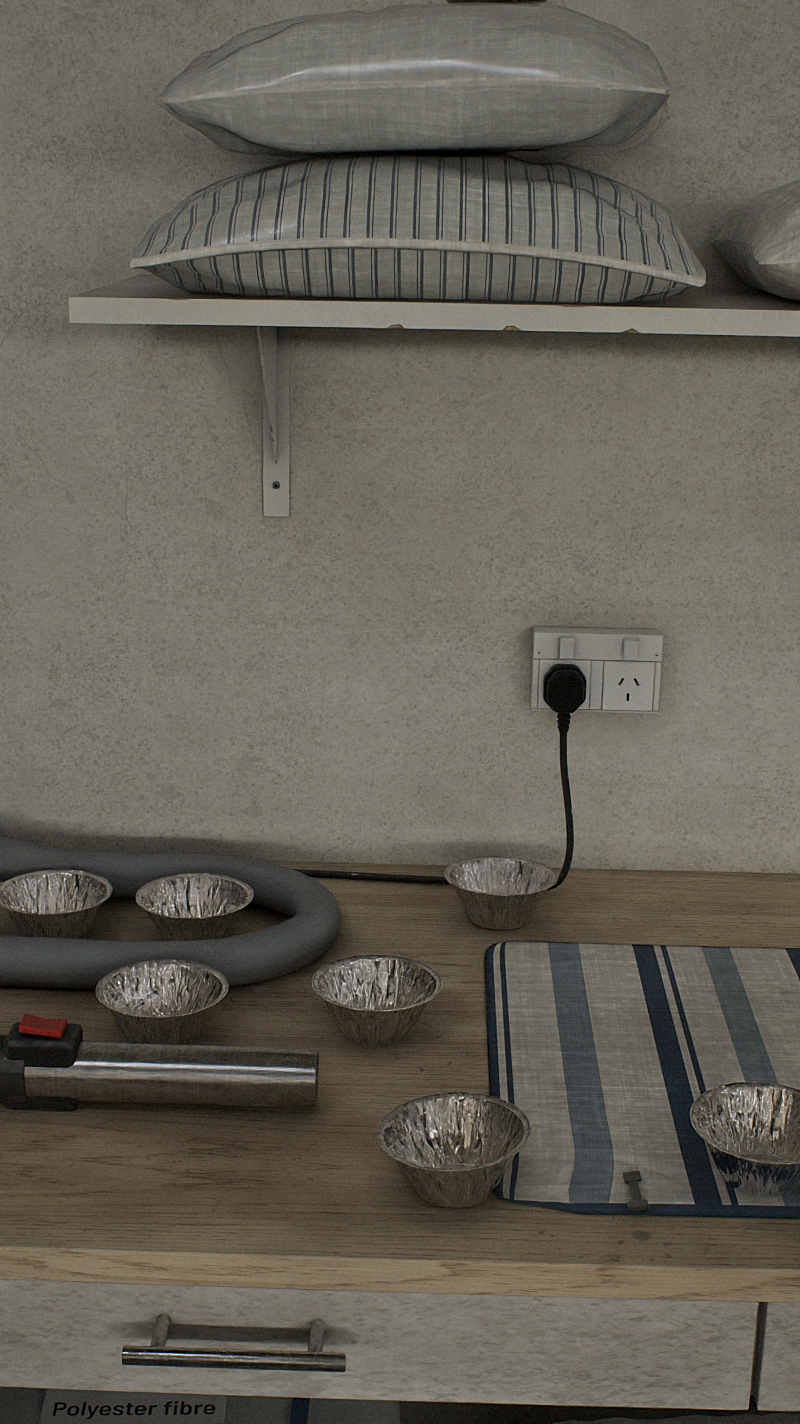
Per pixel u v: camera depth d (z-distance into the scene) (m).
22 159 1.525
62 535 1.619
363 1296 1.146
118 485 1.604
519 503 1.599
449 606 1.628
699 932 1.556
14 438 1.594
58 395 1.582
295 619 1.635
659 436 1.579
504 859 1.609
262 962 1.426
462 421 1.580
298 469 1.596
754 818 1.679
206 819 1.693
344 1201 1.139
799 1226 1.118
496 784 1.676
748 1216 1.127
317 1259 1.080
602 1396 1.163
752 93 1.495
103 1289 1.150
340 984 1.384
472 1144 1.180
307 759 1.673
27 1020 1.237
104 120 1.515
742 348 1.555
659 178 1.516
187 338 1.565
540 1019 1.384
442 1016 1.393
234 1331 1.156
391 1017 1.322
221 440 1.590
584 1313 1.146
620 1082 1.289
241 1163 1.180
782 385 1.563
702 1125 1.169
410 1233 1.105
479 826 1.688
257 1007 1.402
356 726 1.663
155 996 1.378
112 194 1.532
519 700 1.652
